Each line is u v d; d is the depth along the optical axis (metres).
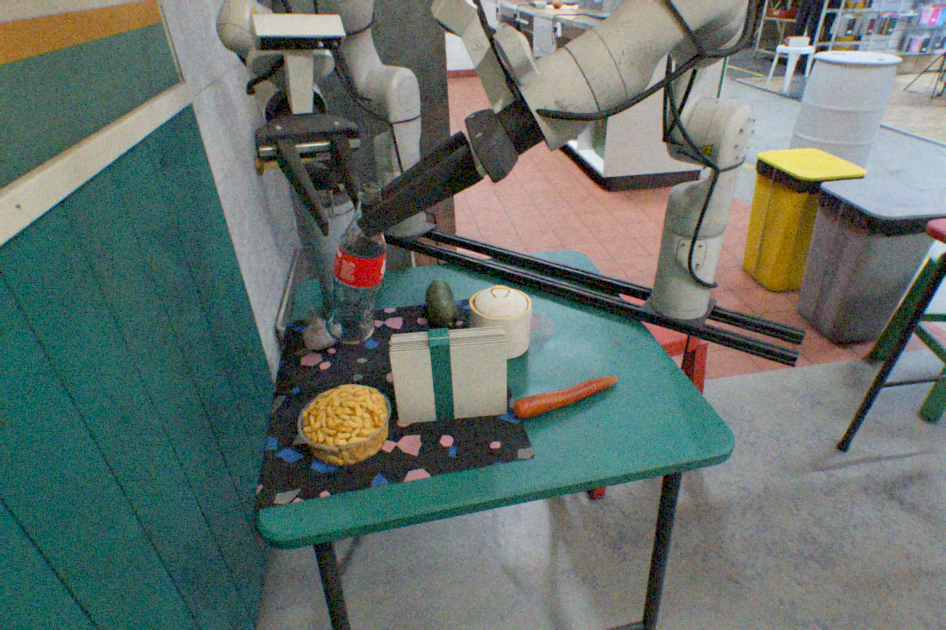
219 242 1.253
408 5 1.924
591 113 0.469
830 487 1.523
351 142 0.648
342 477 0.658
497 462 0.675
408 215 0.510
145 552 0.788
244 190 1.534
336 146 0.621
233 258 1.342
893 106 5.427
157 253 0.932
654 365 0.834
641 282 2.512
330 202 0.843
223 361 1.193
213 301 1.173
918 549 1.360
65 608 0.608
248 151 1.623
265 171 1.808
